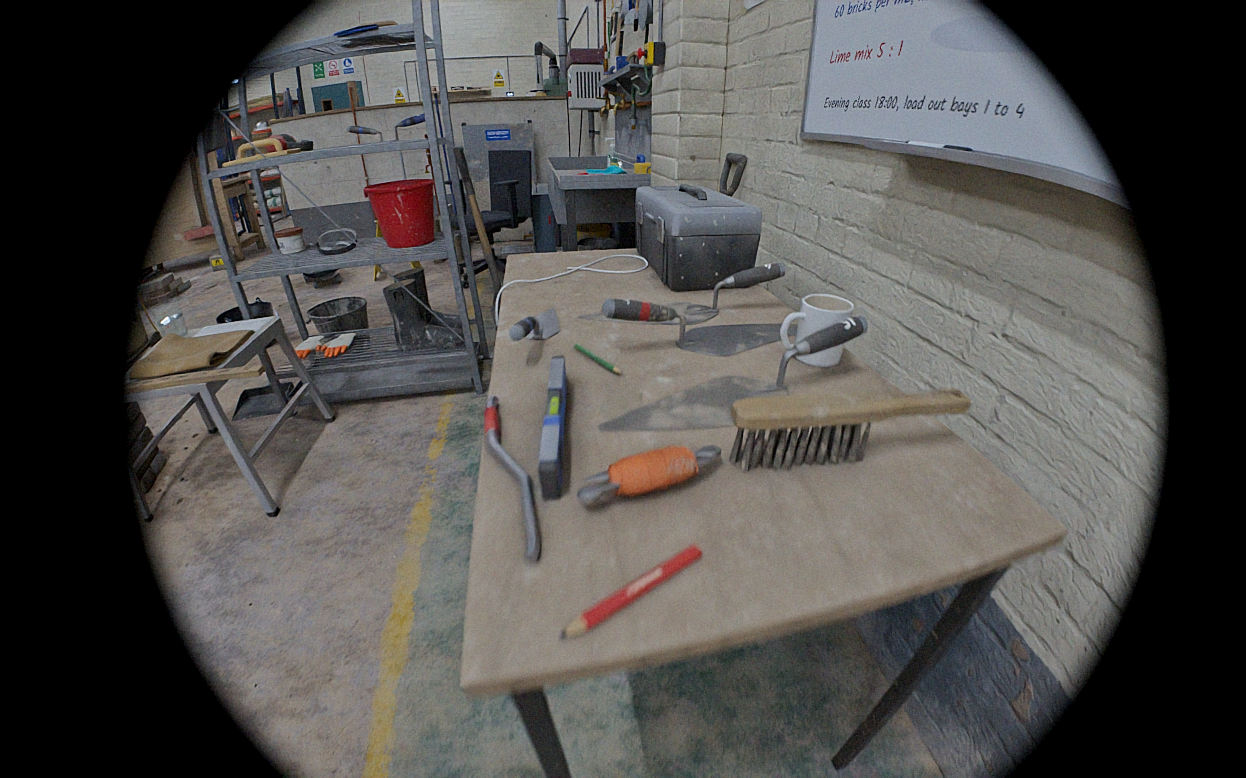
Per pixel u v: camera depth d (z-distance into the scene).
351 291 3.328
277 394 1.820
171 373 1.170
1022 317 0.612
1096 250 0.485
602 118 3.988
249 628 1.040
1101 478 0.512
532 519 0.424
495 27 6.802
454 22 6.614
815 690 0.980
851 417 0.479
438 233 1.979
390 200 1.625
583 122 4.588
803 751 0.869
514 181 3.088
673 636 0.340
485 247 2.081
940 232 0.739
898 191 0.818
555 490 0.455
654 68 1.685
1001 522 0.434
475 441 1.762
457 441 1.760
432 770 0.820
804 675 1.012
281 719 0.856
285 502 1.444
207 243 4.133
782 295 1.305
